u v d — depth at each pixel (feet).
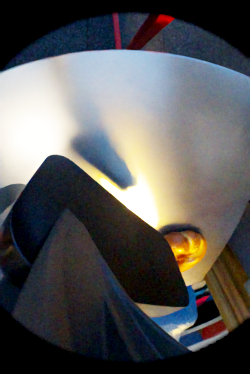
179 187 0.594
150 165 0.522
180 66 0.359
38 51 1.688
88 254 0.171
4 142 0.379
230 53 2.102
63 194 0.229
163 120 0.447
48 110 0.369
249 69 2.303
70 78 0.335
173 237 0.677
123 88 0.378
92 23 1.609
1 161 0.407
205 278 1.619
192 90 0.404
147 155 0.501
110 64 0.335
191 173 0.570
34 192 0.179
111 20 1.627
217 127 0.484
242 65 2.254
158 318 1.292
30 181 0.184
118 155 0.484
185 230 0.731
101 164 0.489
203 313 3.576
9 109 0.333
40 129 0.391
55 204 0.201
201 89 0.405
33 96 0.336
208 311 3.599
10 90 0.305
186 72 0.371
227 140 0.519
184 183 0.589
